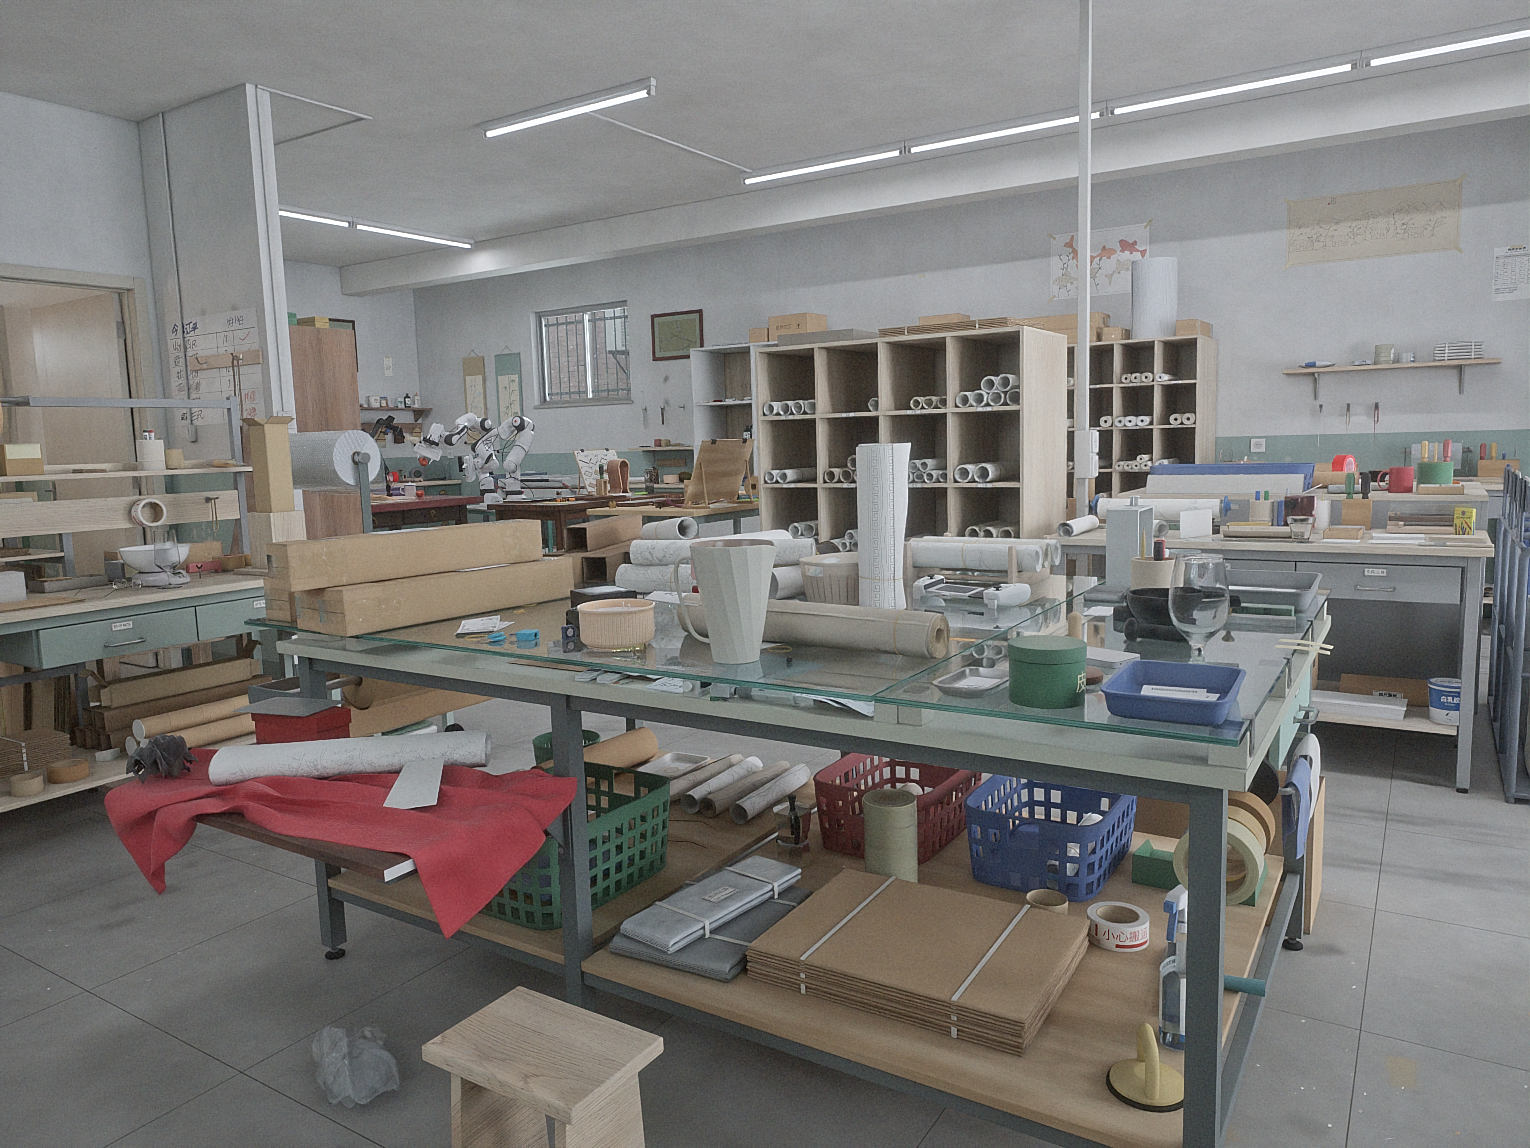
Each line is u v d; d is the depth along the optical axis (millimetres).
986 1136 1756
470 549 2296
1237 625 1889
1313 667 3776
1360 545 3342
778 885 2162
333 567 2069
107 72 4833
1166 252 6875
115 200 5484
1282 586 2275
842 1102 1857
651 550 2457
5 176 5061
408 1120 1844
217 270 5325
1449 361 5932
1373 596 3359
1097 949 1972
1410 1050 1960
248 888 2850
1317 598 2153
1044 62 5073
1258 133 5753
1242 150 5815
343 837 1703
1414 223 6126
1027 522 3957
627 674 1882
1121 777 1392
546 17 4362
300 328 5337
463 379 10585
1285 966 2277
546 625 2108
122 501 3701
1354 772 3520
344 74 4950
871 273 8029
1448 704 3333
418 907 2241
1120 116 5990
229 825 1790
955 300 7692
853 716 1579
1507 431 6002
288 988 2311
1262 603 2035
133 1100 1925
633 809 2276
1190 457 6934
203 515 3947
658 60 4892
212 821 1819
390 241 8944
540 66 4923
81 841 3238
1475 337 6033
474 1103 1565
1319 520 3863
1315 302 6447
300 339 5339
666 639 1920
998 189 6574
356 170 6649
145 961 2455
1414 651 3889
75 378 5947
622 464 7278
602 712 1887
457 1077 1543
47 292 6299
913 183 6862
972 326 4016
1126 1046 1660
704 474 4921
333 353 5502
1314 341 6474
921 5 4355
